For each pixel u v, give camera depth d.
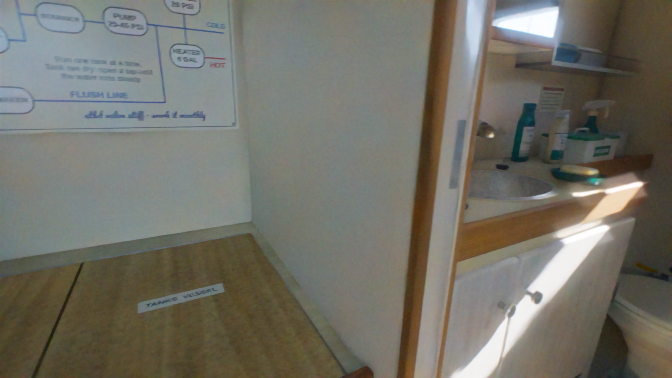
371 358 0.352
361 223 0.339
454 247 0.302
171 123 0.655
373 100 0.296
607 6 1.303
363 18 0.295
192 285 0.523
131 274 0.550
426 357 0.326
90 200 0.627
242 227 0.758
